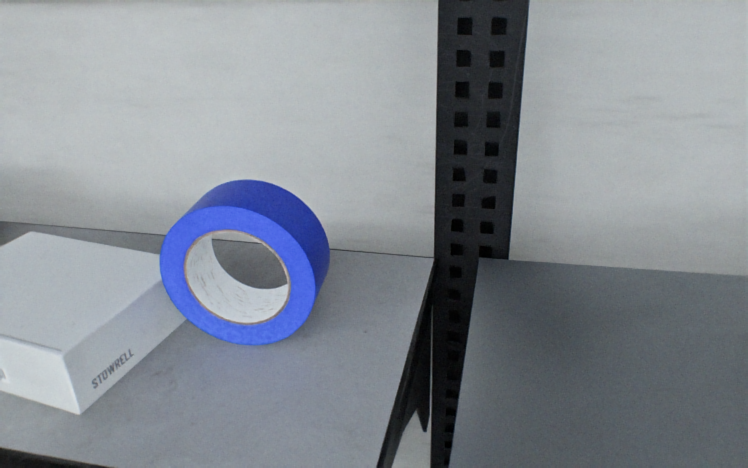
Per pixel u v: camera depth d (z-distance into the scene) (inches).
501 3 18.48
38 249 20.14
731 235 25.45
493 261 21.55
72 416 15.84
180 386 16.75
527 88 24.69
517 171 26.35
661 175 25.01
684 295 15.81
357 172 28.13
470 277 22.99
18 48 29.35
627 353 14.72
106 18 27.59
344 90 26.51
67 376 15.29
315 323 19.21
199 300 17.87
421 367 22.16
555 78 24.27
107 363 16.52
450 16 18.98
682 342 14.32
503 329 17.63
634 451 12.14
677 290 16.10
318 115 27.32
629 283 17.22
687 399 12.78
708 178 24.63
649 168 24.99
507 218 21.57
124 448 14.79
